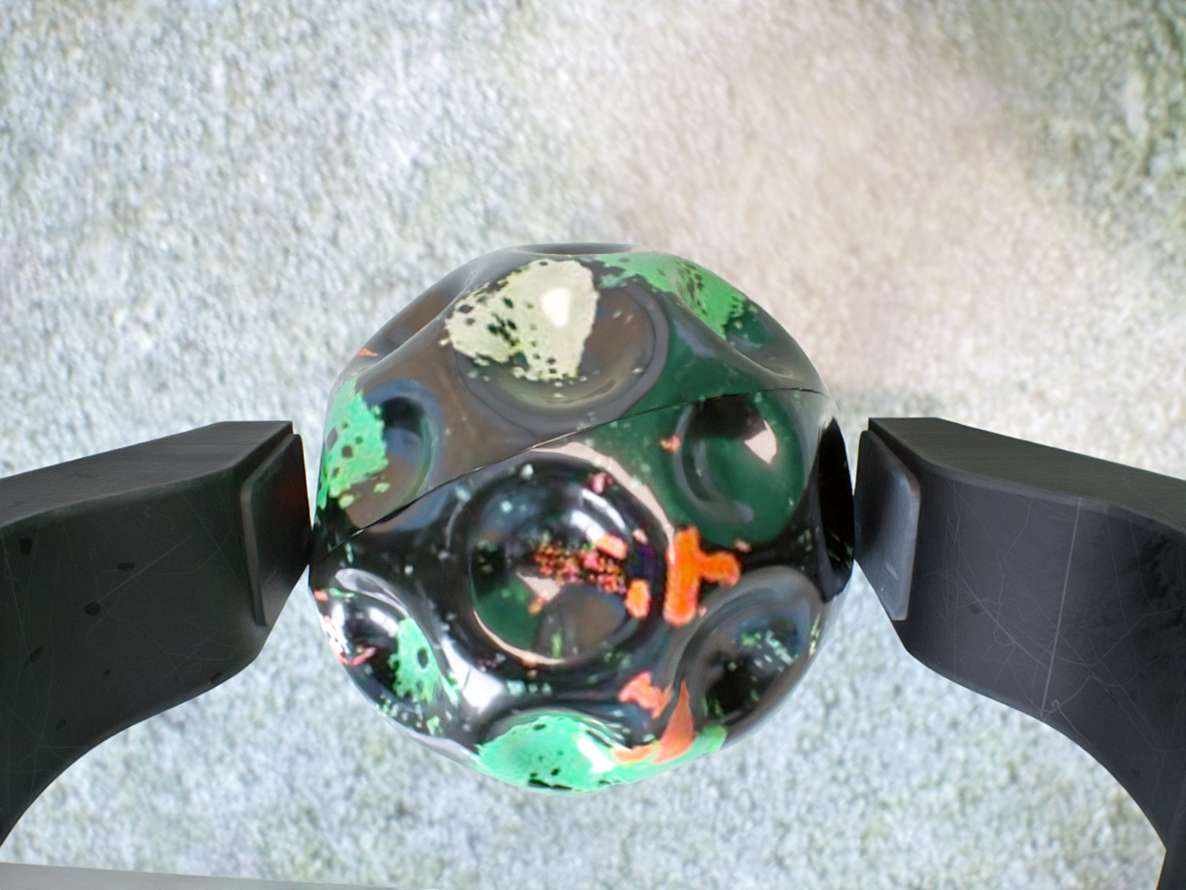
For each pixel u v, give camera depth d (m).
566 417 0.086
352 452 0.095
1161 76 0.137
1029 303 0.141
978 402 0.143
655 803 0.152
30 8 0.145
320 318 0.147
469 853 0.154
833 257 0.142
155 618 0.088
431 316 0.111
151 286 0.148
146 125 0.146
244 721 0.154
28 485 0.086
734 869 0.152
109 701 0.087
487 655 0.087
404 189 0.145
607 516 0.086
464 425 0.087
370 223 0.145
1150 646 0.078
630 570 0.087
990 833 0.149
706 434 0.091
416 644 0.099
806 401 0.098
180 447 0.099
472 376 0.090
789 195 0.141
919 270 0.141
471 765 0.098
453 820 0.154
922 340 0.142
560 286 0.097
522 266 0.098
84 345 0.150
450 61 0.142
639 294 0.095
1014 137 0.139
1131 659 0.080
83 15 0.145
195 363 0.149
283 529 0.105
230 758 0.155
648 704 0.089
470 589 0.087
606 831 0.153
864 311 0.142
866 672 0.148
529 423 0.086
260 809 0.156
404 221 0.145
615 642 0.086
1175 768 0.075
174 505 0.087
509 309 0.095
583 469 0.085
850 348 0.143
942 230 0.141
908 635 0.100
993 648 0.092
